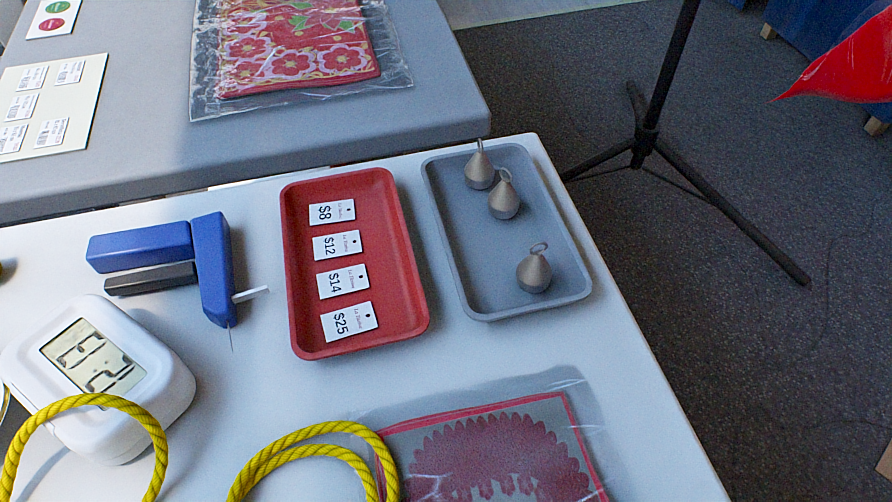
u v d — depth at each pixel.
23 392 0.393
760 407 1.190
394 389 0.438
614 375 0.440
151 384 0.396
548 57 2.014
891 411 1.177
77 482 0.400
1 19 1.000
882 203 1.539
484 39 2.098
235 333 0.473
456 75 0.694
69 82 0.699
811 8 1.809
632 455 0.402
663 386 0.434
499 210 0.523
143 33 0.774
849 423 1.164
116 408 0.375
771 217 1.518
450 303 0.486
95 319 0.436
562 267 0.502
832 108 1.796
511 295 0.486
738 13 2.165
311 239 0.532
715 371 1.244
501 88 1.907
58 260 0.527
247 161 0.617
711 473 0.393
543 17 2.184
